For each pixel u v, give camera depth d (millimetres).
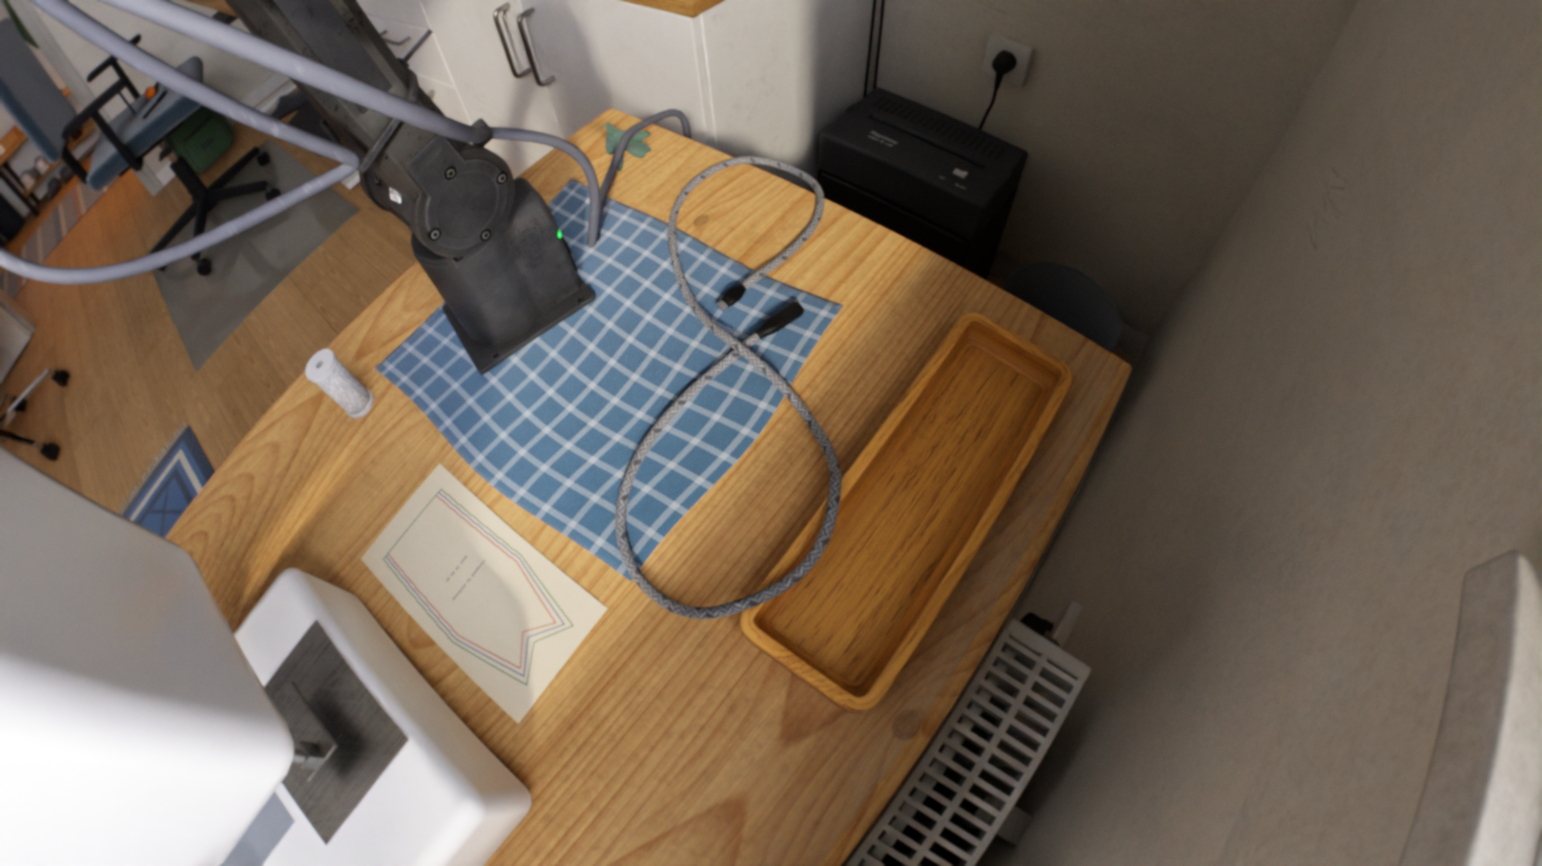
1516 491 121
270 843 194
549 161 499
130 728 88
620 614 323
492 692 302
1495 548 123
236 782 122
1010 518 343
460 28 1011
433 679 305
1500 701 76
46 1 80
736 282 424
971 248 1014
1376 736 139
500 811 231
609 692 304
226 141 1821
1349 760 145
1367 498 218
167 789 99
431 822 207
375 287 1430
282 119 1938
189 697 113
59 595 89
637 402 383
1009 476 331
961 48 991
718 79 810
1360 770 137
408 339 413
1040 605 807
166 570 148
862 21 1011
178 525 346
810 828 271
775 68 899
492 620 320
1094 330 1069
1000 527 341
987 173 969
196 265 1555
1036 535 338
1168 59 766
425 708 257
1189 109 804
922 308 412
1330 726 166
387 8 1107
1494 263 167
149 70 126
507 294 372
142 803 91
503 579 331
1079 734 403
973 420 367
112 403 1307
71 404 1317
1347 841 123
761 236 445
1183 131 839
